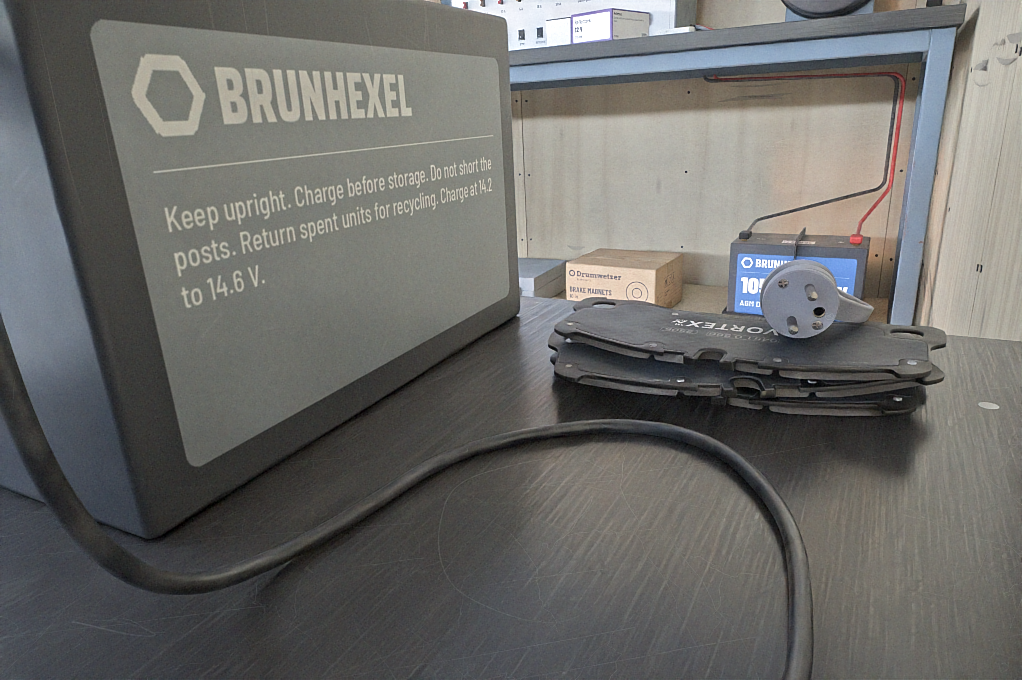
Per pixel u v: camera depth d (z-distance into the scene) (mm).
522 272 2135
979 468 283
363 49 336
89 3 218
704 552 239
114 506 263
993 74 924
